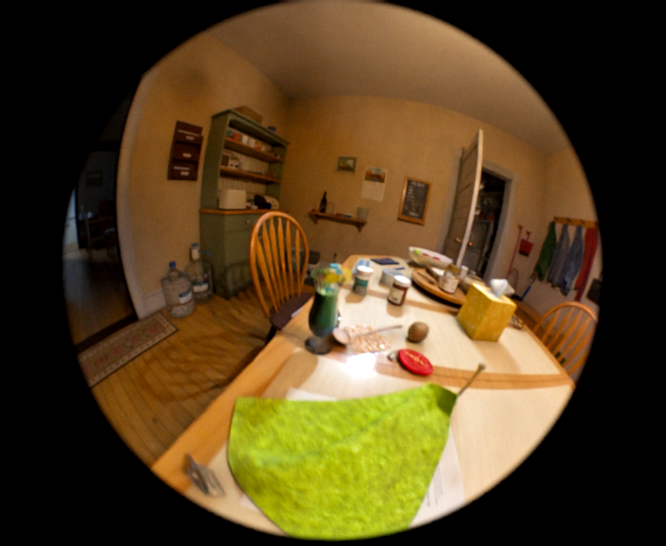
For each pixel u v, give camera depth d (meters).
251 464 0.095
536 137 0.877
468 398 0.203
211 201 1.331
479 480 0.064
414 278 0.677
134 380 0.501
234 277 1.621
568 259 0.785
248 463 0.096
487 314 0.339
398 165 1.931
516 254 1.683
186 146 1.002
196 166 1.178
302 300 1.046
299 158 2.266
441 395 0.195
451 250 1.646
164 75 0.415
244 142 1.398
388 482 0.095
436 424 0.158
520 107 0.668
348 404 0.203
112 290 1.044
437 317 0.471
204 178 1.292
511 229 1.633
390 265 0.939
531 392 0.167
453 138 1.578
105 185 1.767
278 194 2.247
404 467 0.111
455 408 0.190
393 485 0.091
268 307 1.635
